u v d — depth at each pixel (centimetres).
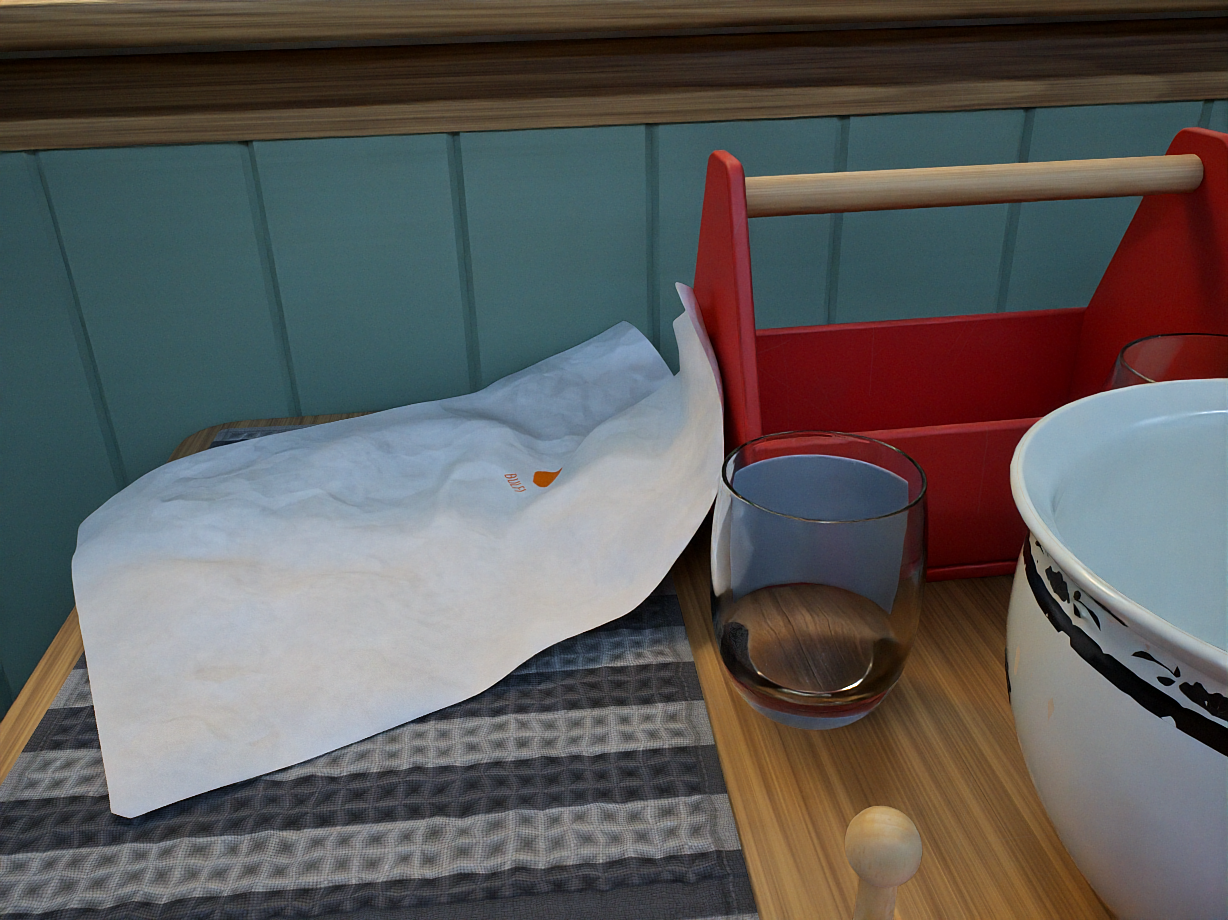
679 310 62.8
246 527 45.6
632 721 34.2
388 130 55.9
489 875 28.7
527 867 28.9
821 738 33.8
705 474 40.8
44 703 36.4
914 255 63.0
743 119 58.1
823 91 57.7
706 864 28.8
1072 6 52.6
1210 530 30.9
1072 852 25.0
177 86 53.7
